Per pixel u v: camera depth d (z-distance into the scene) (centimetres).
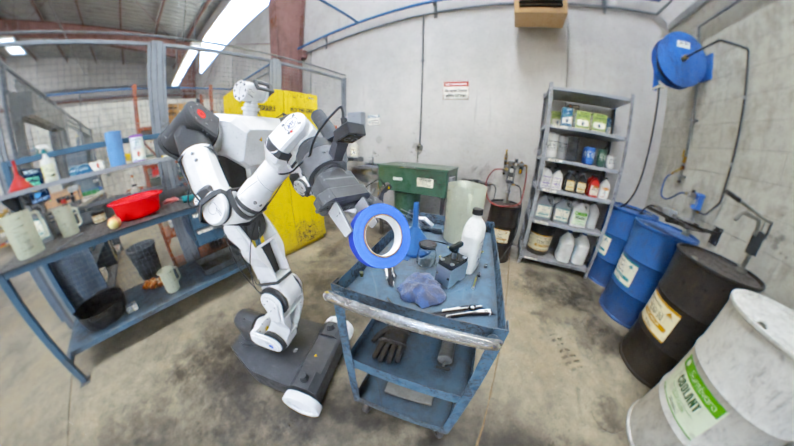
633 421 52.1
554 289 175.5
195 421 62.4
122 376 64.5
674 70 75.2
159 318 116.2
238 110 148.6
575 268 191.1
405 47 249.2
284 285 81.6
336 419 81.6
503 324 42.9
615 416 61.5
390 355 72.2
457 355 73.8
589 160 159.4
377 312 41.1
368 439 73.4
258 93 56.3
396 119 295.2
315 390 81.1
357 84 306.4
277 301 77.2
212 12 478.5
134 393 59.9
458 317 51.4
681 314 59.1
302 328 118.2
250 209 42.6
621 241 150.6
